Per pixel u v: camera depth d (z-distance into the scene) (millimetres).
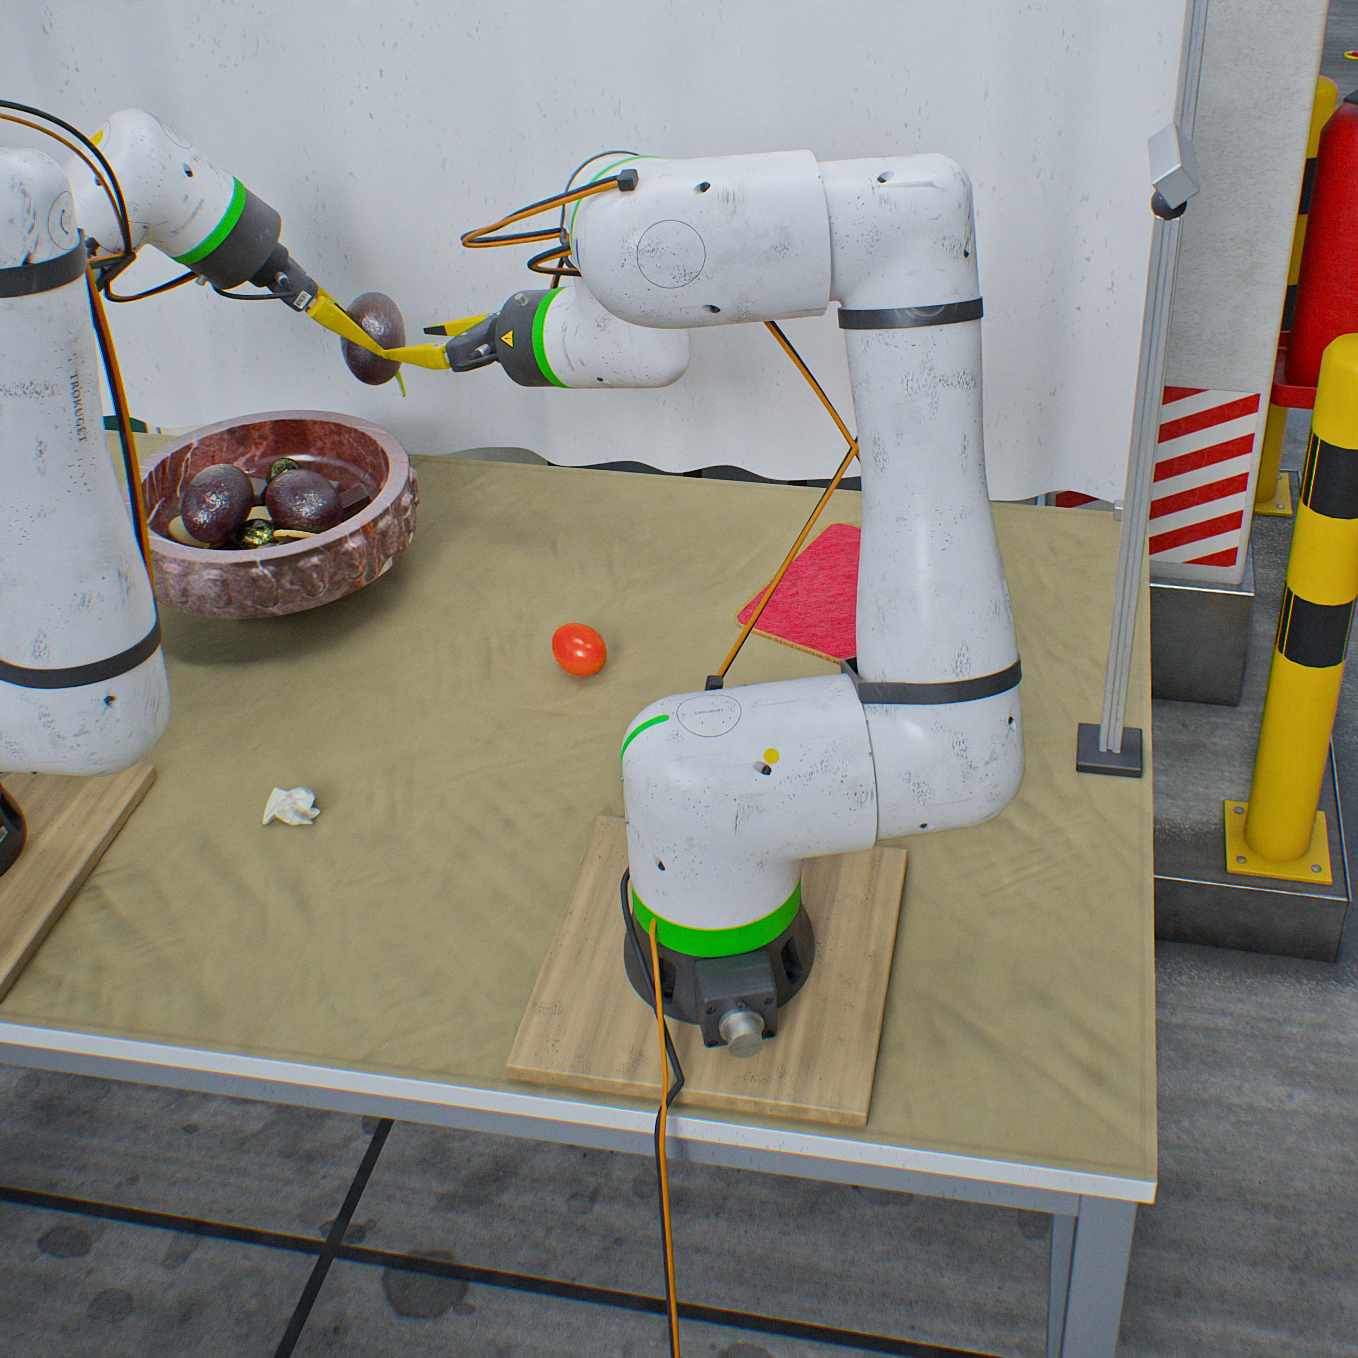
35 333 1275
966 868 1547
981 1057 1373
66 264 1280
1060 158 1847
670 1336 1433
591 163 1634
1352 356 2057
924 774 1316
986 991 1429
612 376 1719
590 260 1255
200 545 1865
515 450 2706
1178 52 1758
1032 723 1712
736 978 1335
